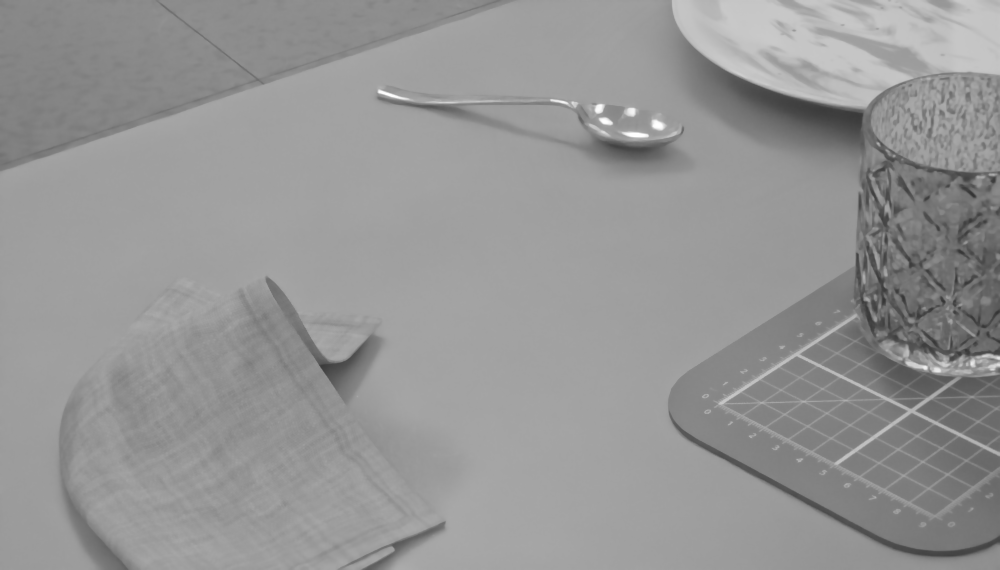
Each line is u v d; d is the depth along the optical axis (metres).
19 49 2.719
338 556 0.748
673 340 0.849
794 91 0.962
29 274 0.904
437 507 0.774
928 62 1.003
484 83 1.018
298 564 0.746
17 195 0.955
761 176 0.942
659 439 0.799
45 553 0.762
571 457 0.793
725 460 0.788
